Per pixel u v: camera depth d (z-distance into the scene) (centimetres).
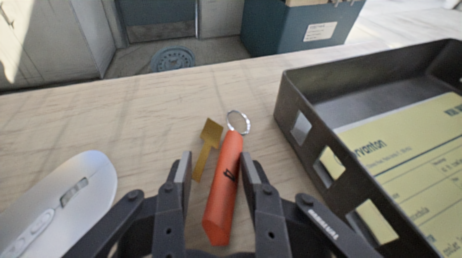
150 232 7.6
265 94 19.1
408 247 6.9
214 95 19.0
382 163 12.8
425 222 10.1
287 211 7.8
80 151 14.1
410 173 12.2
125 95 19.0
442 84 19.9
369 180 8.1
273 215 6.6
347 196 9.4
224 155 12.3
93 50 124.7
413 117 16.0
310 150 11.8
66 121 16.3
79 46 115.4
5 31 100.8
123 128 15.7
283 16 104.7
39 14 100.2
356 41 182.8
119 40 166.8
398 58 18.1
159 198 8.1
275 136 15.1
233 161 11.9
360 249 5.8
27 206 9.8
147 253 7.3
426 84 19.9
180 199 8.8
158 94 19.1
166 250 5.5
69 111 17.3
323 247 6.8
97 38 132.5
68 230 9.1
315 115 10.9
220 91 19.5
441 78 20.1
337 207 10.2
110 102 18.2
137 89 19.7
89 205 10.0
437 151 13.5
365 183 8.3
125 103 18.1
